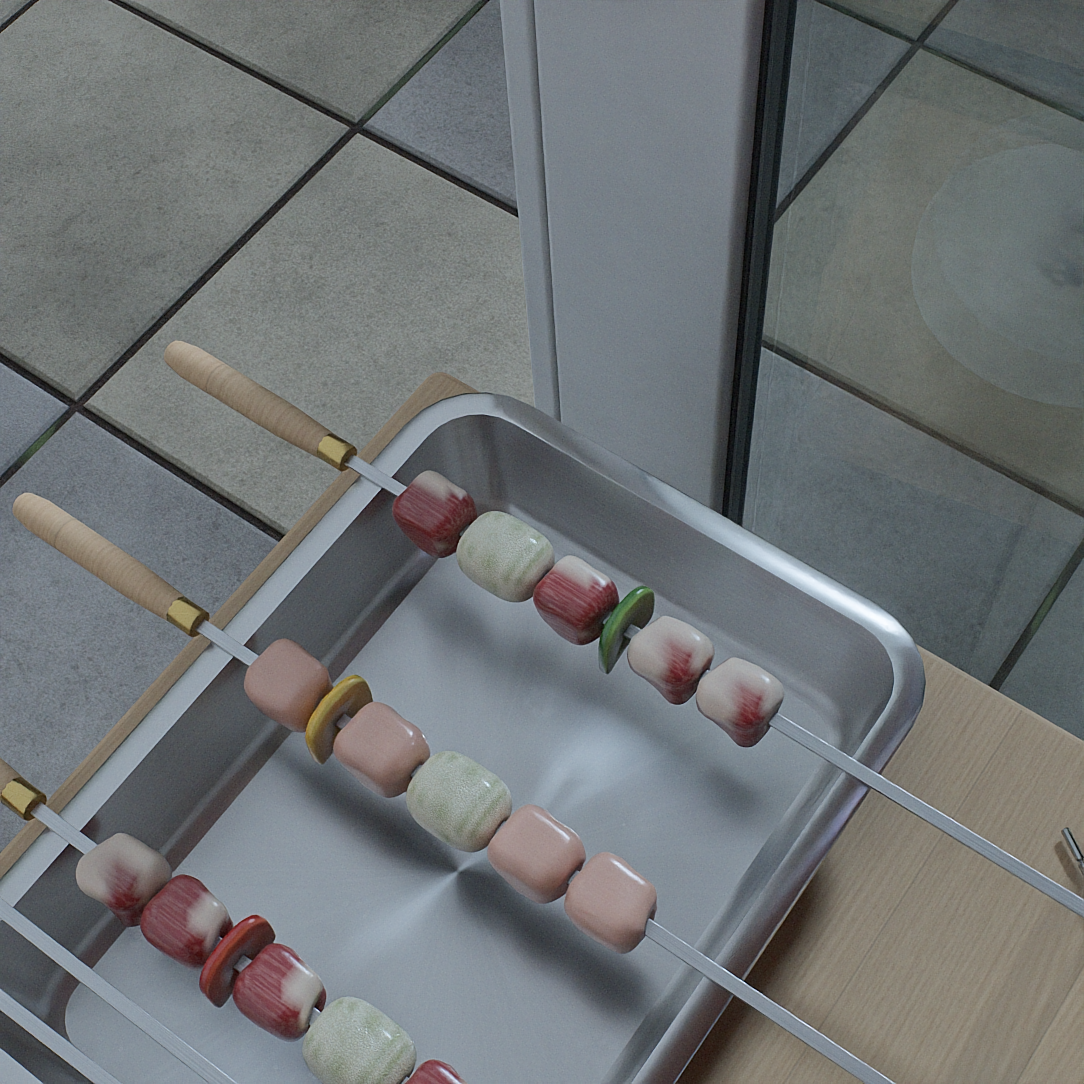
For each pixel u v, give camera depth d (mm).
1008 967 704
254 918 651
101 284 1853
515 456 792
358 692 704
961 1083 682
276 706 699
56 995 711
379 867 735
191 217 1894
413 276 1841
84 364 1800
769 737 758
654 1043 662
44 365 1802
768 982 705
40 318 1833
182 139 1953
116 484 1724
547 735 763
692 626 785
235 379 784
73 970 657
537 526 814
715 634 781
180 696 715
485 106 1959
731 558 742
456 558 810
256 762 761
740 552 738
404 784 694
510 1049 695
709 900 722
